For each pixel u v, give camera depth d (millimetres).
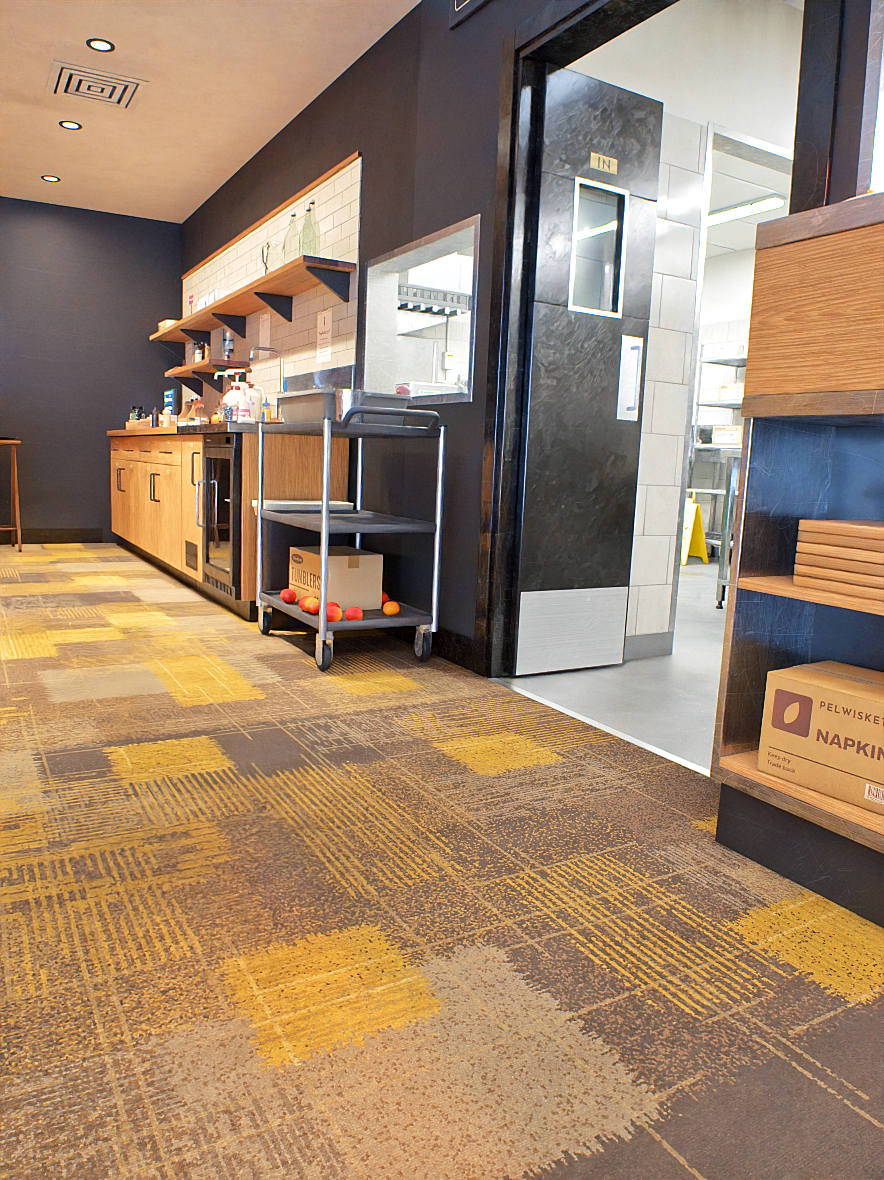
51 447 6462
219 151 5007
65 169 5396
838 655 1731
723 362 7029
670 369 3283
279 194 4699
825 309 1427
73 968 1231
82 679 2782
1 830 1664
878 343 1347
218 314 5189
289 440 3809
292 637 3563
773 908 1489
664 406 3298
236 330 5260
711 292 7483
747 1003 1214
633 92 2876
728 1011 1195
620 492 3130
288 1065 1055
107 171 5423
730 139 3263
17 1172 867
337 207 3992
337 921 1398
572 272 2863
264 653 3258
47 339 6325
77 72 3937
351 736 2335
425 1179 889
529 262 2826
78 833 1670
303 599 3239
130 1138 923
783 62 3336
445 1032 1131
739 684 1686
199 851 1621
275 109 4356
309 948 1316
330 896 1477
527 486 2914
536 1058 1087
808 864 1558
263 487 3492
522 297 2834
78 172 5453
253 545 3804
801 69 1809
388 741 2307
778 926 1429
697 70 3120
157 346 6734
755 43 3245
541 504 2956
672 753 2299
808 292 1454
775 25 3283
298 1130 949
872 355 1357
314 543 3709
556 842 1728
